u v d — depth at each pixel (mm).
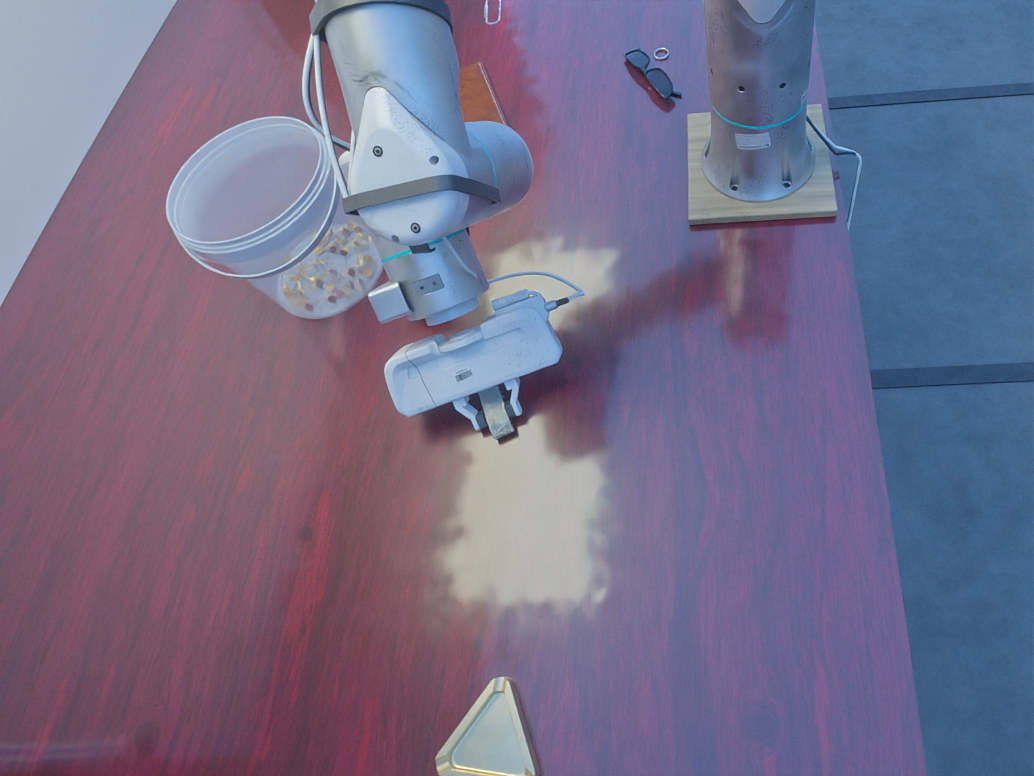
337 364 883
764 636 667
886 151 2101
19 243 1044
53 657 737
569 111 1063
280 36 1263
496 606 711
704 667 660
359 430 832
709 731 633
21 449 878
